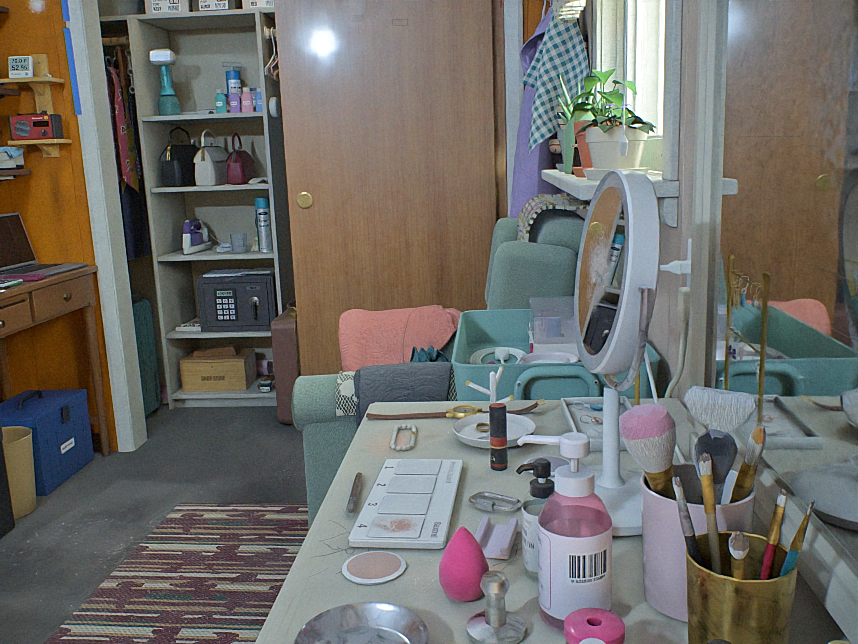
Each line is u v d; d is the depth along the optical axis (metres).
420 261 2.958
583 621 0.529
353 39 2.814
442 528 0.750
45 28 2.865
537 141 2.174
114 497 2.735
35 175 2.977
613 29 1.879
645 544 0.620
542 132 2.166
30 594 2.132
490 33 2.778
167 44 3.717
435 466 0.895
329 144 2.895
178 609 2.026
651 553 0.611
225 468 2.956
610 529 0.586
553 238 1.710
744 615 0.499
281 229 3.575
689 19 1.062
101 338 3.090
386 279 2.981
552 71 2.161
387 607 0.613
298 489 2.743
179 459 3.063
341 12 2.799
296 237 2.972
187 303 3.890
